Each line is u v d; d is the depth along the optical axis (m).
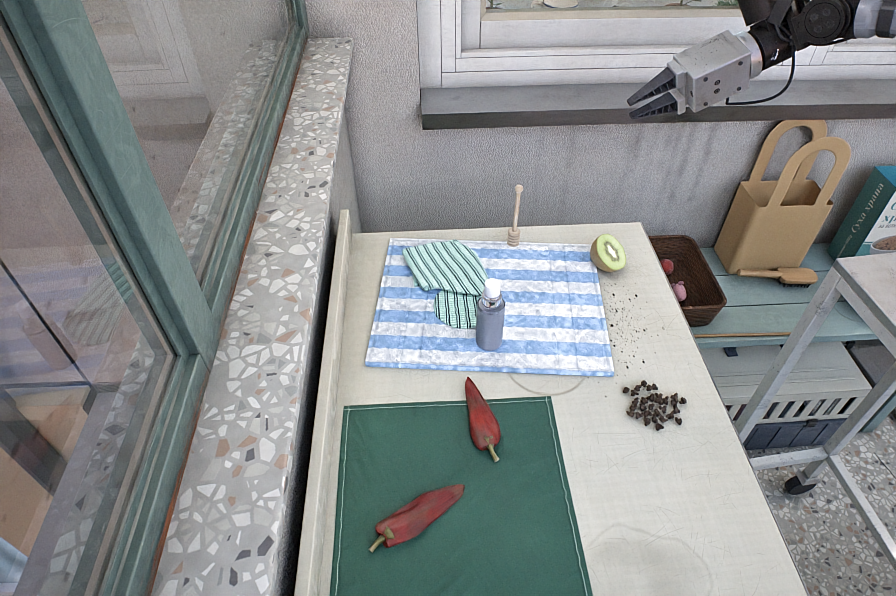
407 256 0.892
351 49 1.007
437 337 0.798
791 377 1.407
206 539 0.409
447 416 0.713
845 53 1.183
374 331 0.806
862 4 0.693
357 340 0.800
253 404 0.489
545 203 1.359
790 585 0.570
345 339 0.802
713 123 1.232
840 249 1.405
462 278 0.857
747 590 0.568
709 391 0.736
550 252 0.919
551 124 1.165
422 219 1.372
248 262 0.615
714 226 1.437
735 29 1.159
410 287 0.867
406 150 1.239
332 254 0.929
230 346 0.534
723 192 1.364
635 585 0.573
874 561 1.350
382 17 1.043
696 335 1.254
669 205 1.383
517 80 1.189
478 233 0.961
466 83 1.188
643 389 0.739
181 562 0.397
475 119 1.148
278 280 0.595
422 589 0.572
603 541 0.604
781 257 1.368
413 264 0.879
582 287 0.864
